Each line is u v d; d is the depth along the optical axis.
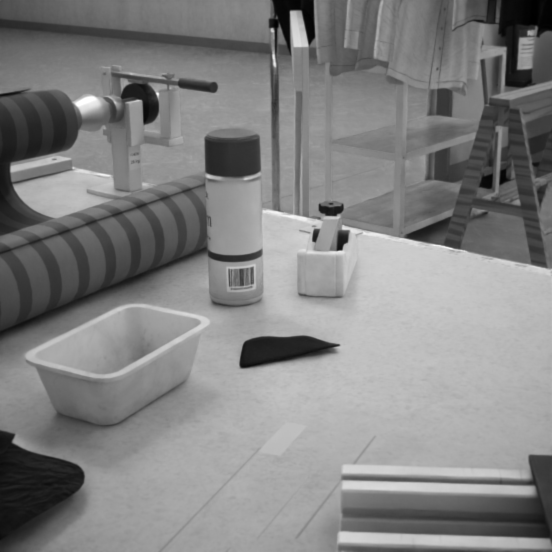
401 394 1.037
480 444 0.939
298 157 2.776
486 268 1.394
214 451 0.932
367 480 0.812
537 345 1.149
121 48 10.977
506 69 5.557
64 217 1.279
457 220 4.348
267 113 7.416
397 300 1.284
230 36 10.732
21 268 1.171
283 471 0.897
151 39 11.470
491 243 4.507
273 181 4.120
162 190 1.398
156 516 0.833
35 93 1.585
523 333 1.181
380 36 3.197
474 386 1.052
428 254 1.453
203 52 10.604
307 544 0.794
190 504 0.849
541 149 6.191
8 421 0.990
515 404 1.013
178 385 1.061
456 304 1.269
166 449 0.936
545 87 4.287
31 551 0.789
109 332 1.078
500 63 4.729
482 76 5.267
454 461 0.910
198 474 0.894
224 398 1.032
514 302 1.274
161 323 1.091
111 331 1.080
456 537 0.728
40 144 1.567
